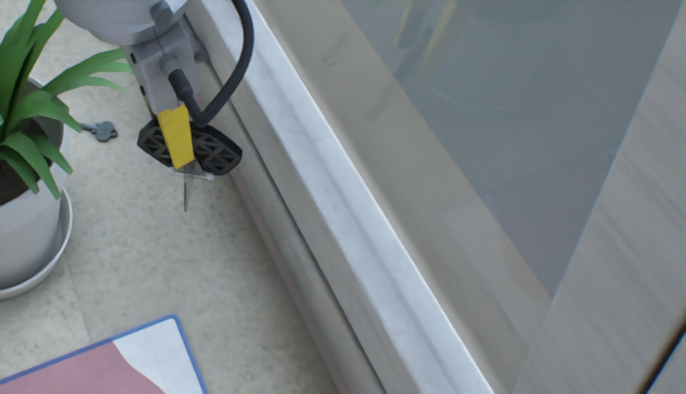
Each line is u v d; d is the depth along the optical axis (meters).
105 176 0.796
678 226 0.303
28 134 0.638
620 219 0.330
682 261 0.305
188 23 0.836
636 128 0.310
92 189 0.787
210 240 0.748
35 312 0.709
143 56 0.504
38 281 0.716
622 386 0.353
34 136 0.635
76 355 0.682
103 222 0.764
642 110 0.306
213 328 0.696
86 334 0.695
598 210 0.341
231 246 0.744
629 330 0.341
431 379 0.544
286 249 0.711
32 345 0.691
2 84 0.673
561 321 0.382
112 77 0.875
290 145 0.666
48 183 0.620
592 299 0.358
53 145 0.630
